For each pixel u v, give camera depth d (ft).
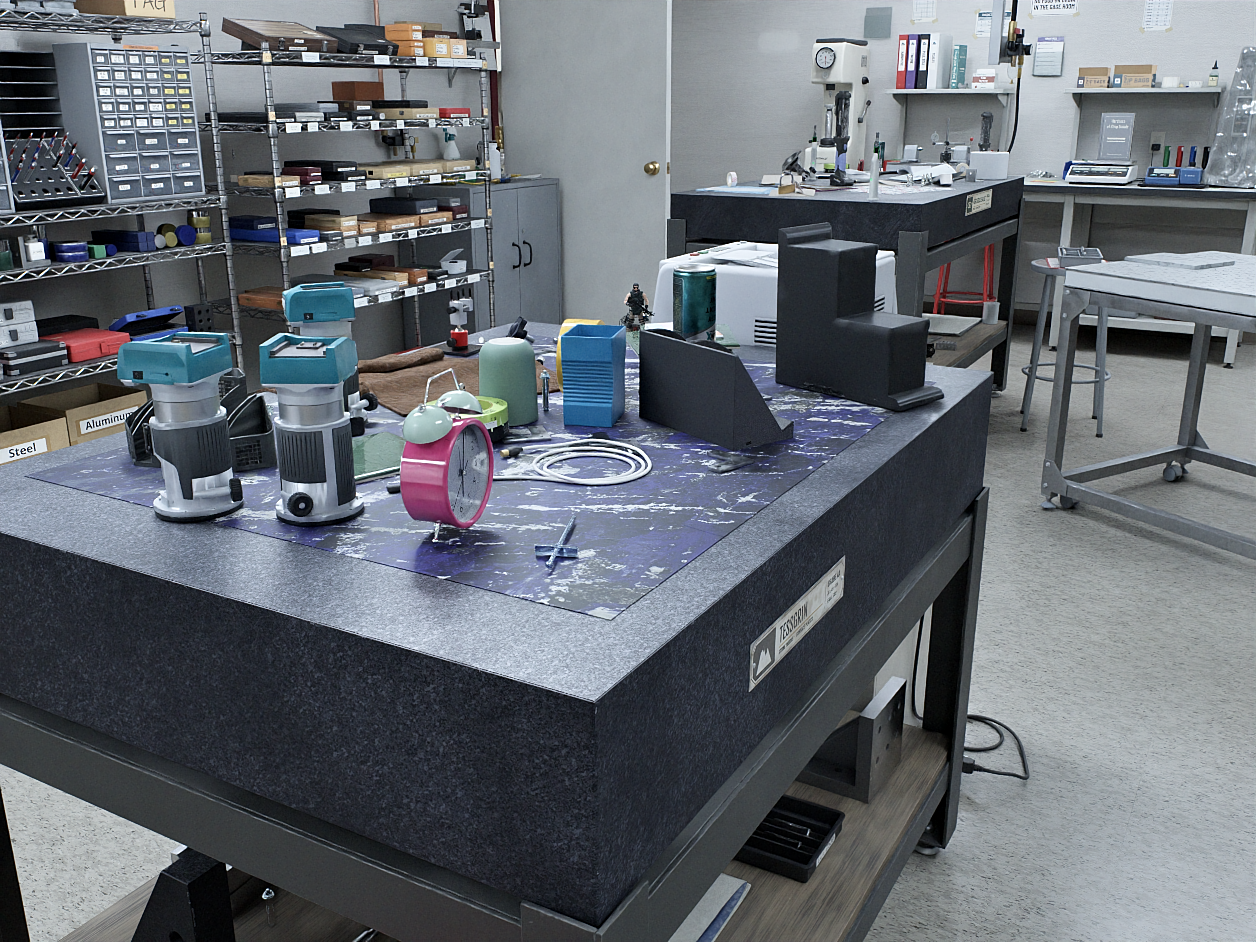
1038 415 16.228
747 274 6.641
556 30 19.097
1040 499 12.854
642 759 3.049
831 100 22.055
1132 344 20.833
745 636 3.557
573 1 18.791
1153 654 9.284
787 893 5.407
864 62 22.035
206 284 15.276
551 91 19.453
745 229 13.330
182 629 3.510
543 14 19.148
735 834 3.716
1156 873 6.672
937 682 6.718
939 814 6.943
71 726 4.084
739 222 13.343
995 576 10.799
